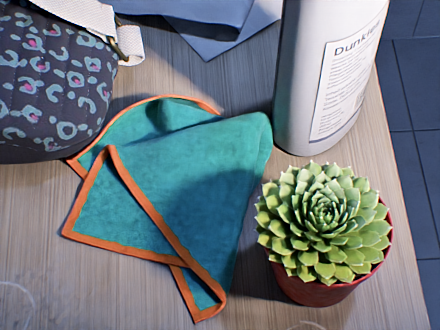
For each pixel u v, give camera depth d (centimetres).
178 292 62.2
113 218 65.1
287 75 61.0
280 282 60.5
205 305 61.4
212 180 64.4
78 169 67.7
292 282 57.4
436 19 189.0
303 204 55.0
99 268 63.2
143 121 70.2
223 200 63.8
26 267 63.2
